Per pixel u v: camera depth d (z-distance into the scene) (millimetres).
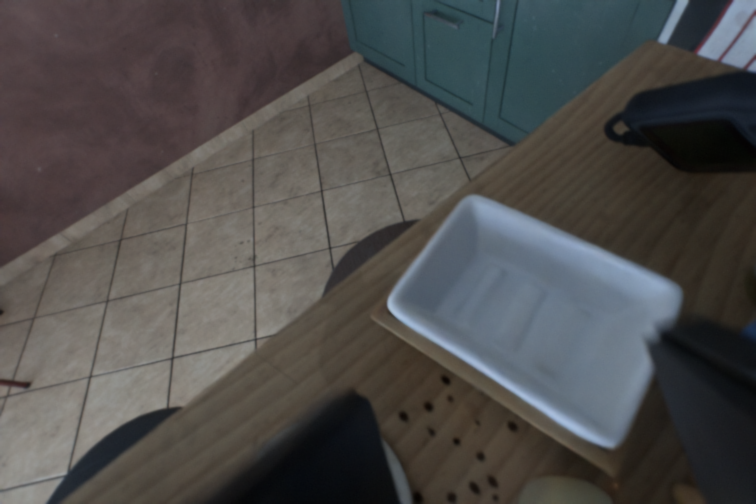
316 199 1647
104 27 1345
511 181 284
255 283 1471
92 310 1515
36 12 1222
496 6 1153
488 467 192
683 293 187
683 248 237
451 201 283
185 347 1369
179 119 1698
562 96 1226
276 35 1744
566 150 292
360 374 226
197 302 1462
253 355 242
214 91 1721
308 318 250
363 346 235
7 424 1314
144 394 1298
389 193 1605
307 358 236
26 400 1351
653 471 181
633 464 184
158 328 1426
